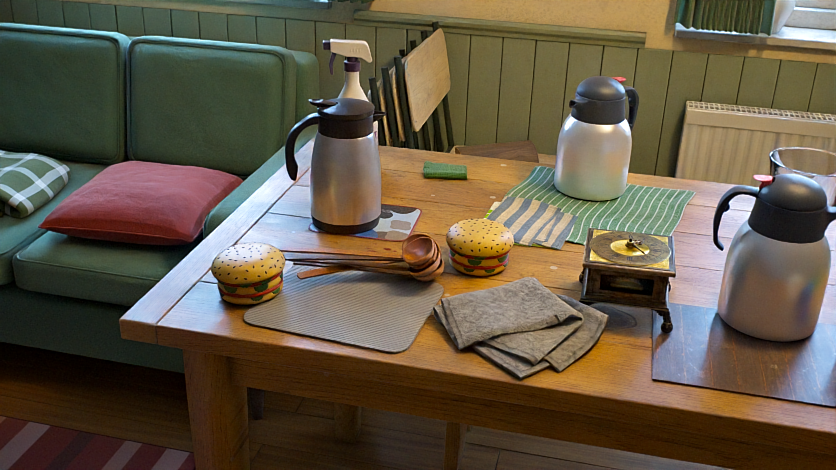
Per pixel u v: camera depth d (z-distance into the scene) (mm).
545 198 1783
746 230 1307
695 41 2510
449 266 1508
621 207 1752
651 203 1777
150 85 2627
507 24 2593
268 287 1361
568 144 1755
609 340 1310
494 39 2634
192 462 2184
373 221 1619
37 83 2718
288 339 1287
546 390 1200
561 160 1782
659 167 2672
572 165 1759
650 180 1892
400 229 1632
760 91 2515
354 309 1362
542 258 1545
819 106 2494
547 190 1823
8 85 2740
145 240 2222
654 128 2628
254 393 2307
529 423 1296
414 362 1243
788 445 1147
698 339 1313
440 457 2236
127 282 2171
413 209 1716
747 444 1226
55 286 2229
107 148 2728
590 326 1301
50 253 2240
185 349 1376
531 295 1348
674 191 1833
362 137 1551
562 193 1803
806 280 1264
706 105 2506
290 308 1359
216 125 2613
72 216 2229
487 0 2600
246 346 1289
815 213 1248
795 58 2465
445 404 1317
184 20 2841
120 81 2686
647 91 2590
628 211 1735
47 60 2688
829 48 2411
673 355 1272
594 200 1772
